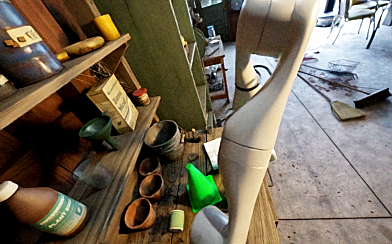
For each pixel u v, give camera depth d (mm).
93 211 400
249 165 241
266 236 536
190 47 1096
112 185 446
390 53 2471
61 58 429
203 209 337
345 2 2725
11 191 272
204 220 315
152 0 607
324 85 2301
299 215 1234
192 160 845
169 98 919
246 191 252
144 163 813
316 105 2049
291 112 2068
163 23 659
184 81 838
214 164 782
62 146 514
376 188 1239
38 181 438
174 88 871
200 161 834
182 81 839
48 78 329
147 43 716
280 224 1222
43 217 302
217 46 2349
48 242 369
